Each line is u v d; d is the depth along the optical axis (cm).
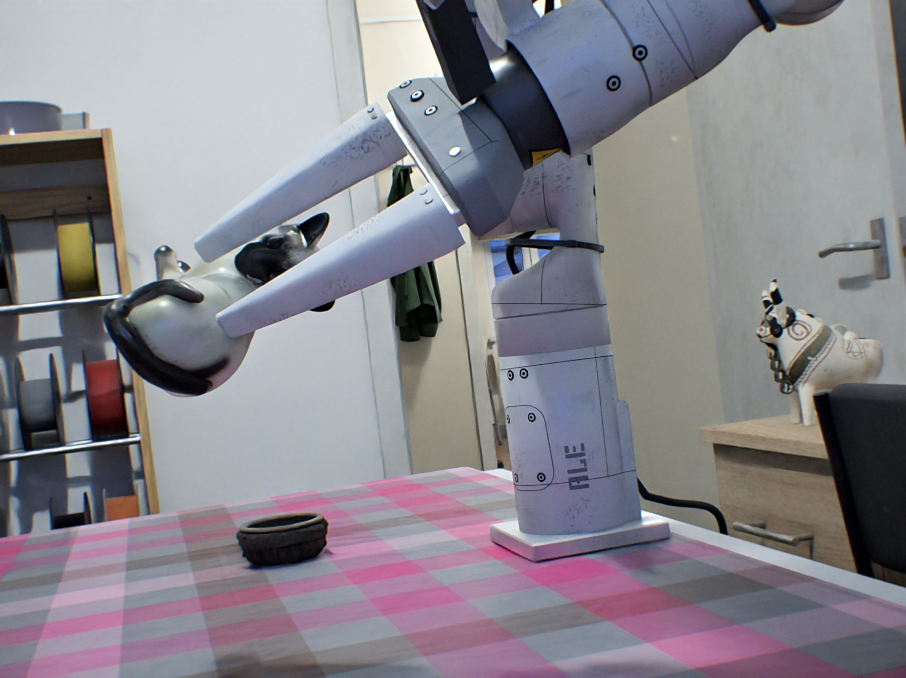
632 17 61.7
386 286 263.4
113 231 250.0
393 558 97.8
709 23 61.9
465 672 63.5
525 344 91.9
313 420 260.4
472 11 81.7
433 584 86.1
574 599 76.6
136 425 250.8
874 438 129.3
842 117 216.2
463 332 523.5
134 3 251.7
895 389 124.3
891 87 202.8
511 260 99.6
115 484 249.5
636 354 360.3
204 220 254.9
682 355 330.0
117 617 87.9
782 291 250.0
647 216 340.9
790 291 246.3
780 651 60.5
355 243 60.4
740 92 258.6
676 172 319.9
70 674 73.1
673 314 332.3
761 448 169.3
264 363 257.8
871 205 209.9
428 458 518.8
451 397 521.8
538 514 92.6
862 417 130.4
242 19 257.5
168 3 253.5
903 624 62.6
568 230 91.0
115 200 225.5
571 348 91.3
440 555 96.6
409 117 65.5
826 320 232.1
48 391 228.8
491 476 141.4
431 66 521.2
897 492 127.8
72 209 244.9
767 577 76.2
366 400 263.5
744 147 260.0
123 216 250.6
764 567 79.0
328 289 61.2
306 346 260.2
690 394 328.1
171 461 252.5
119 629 83.9
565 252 91.0
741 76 257.1
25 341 245.3
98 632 83.7
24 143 221.7
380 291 263.1
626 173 351.2
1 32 244.8
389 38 516.5
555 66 61.4
